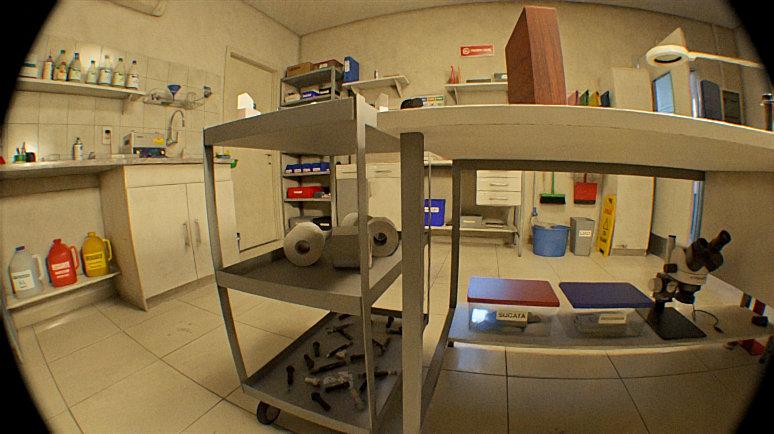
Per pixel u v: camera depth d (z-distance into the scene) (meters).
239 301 1.566
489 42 2.646
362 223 0.475
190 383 0.811
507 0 2.476
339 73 3.000
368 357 0.513
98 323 1.058
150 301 1.343
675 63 0.763
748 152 0.241
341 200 3.036
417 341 0.445
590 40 2.285
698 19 1.702
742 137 0.205
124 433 0.505
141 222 1.262
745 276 0.479
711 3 1.369
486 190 2.449
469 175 2.963
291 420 0.723
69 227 1.137
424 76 2.933
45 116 0.898
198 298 1.559
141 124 1.591
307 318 1.405
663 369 0.744
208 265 1.740
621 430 0.556
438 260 2.423
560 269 2.032
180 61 1.815
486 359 1.030
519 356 1.025
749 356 0.593
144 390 0.711
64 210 1.101
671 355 0.804
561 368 0.908
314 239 0.775
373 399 0.542
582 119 0.287
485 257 2.464
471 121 0.330
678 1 1.596
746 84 1.582
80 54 1.017
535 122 0.306
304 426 0.705
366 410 0.644
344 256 0.717
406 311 0.442
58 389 0.542
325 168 3.184
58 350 0.739
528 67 0.329
